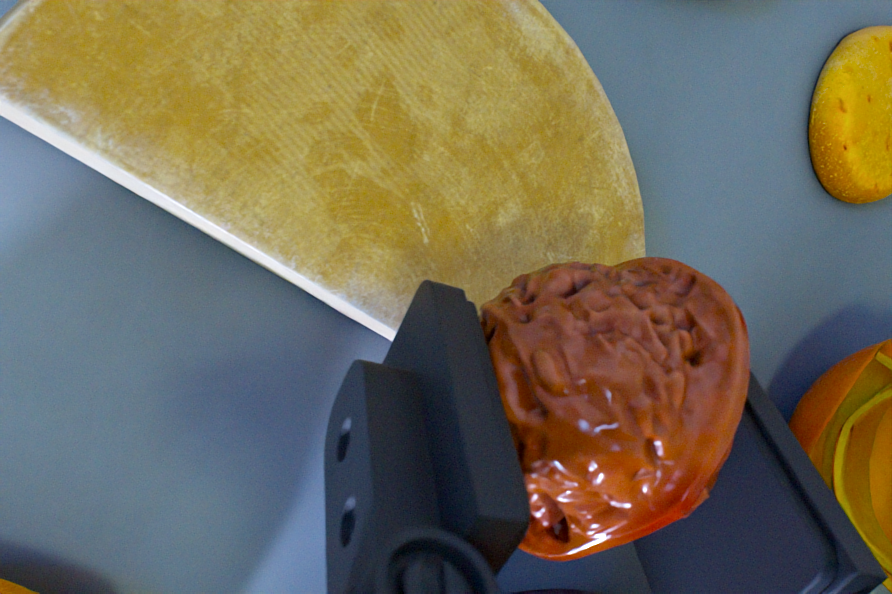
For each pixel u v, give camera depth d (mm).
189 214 123
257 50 120
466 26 137
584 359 90
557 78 149
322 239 129
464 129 139
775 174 219
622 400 88
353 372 97
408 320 104
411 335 102
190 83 116
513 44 142
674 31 194
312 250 129
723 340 94
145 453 151
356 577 78
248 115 121
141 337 147
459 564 71
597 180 157
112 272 143
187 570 158
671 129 199
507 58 142
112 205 141
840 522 94
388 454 84
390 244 135
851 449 237
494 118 142
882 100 219
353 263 132
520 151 146
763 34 208
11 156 132
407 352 102
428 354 94
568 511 94
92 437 146
